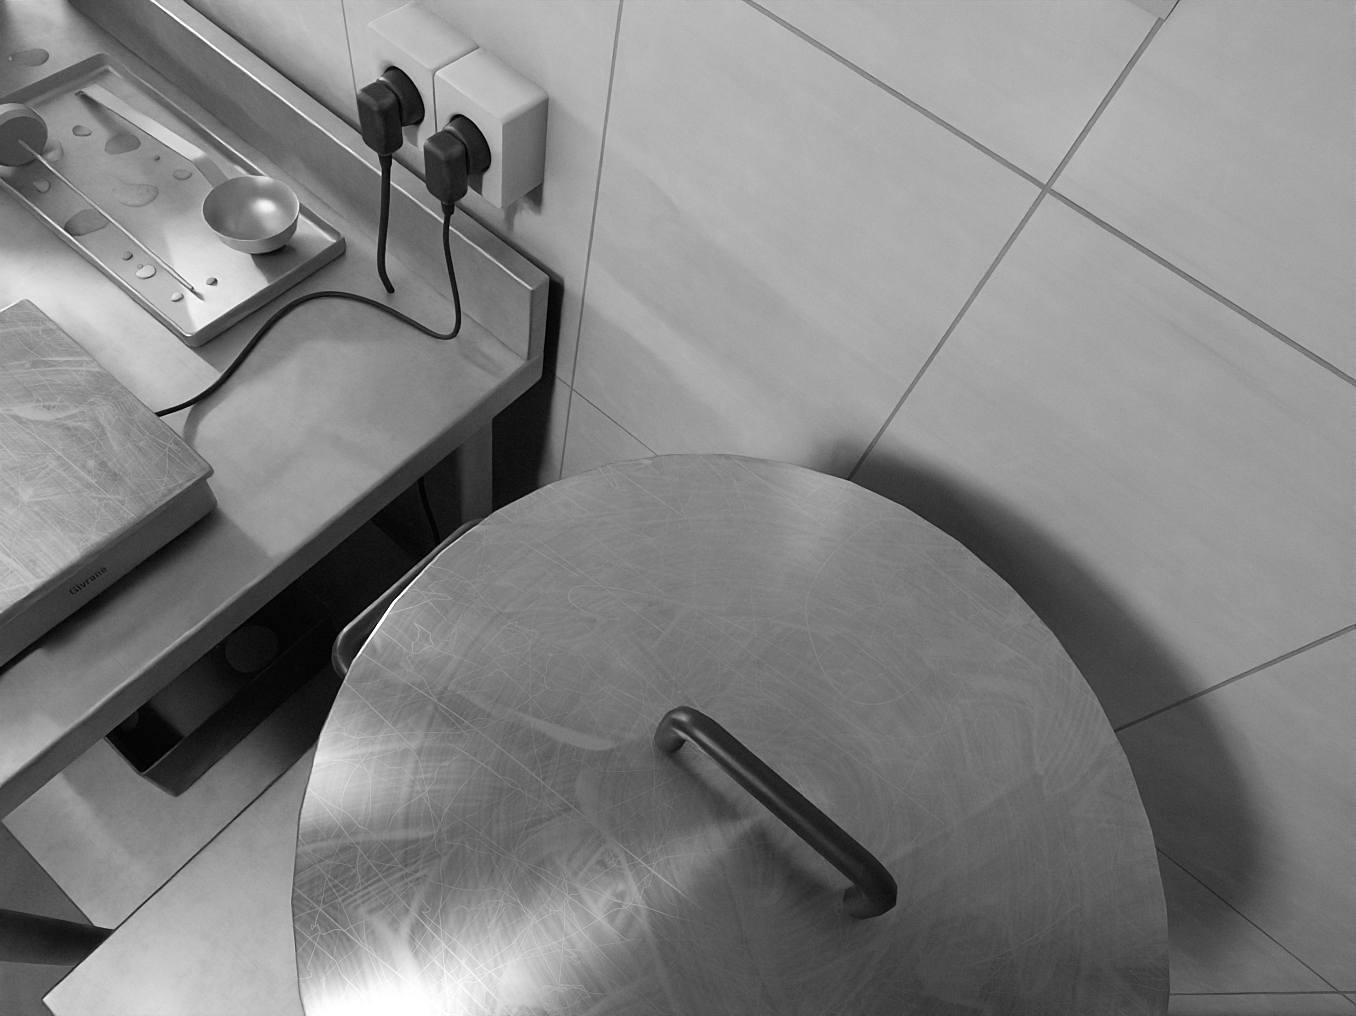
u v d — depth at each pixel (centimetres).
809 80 45.1
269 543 64.2
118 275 71.3
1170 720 58.2
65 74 81.5
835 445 62.2
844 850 29.9
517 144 58.8
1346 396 38.2
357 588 131.6
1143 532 49.9
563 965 30.5
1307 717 50.8
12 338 61.2
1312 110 32.6
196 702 120.3
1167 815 64.8
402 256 77.2
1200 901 69.1
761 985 31.0
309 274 76.0
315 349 72.8
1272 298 37.6
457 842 32.1
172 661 60.7
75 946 84.3
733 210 54.2
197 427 67.8
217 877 82.9
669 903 31.8
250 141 81.8
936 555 41.5
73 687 57.6
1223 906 67.5
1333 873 57.6
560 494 40.2
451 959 30.4
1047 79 37.8
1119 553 52.0
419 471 71.9
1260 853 60.9
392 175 70.9
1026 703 38.3
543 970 30.4
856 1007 31.1
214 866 83.3
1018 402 49.7
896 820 34.4
